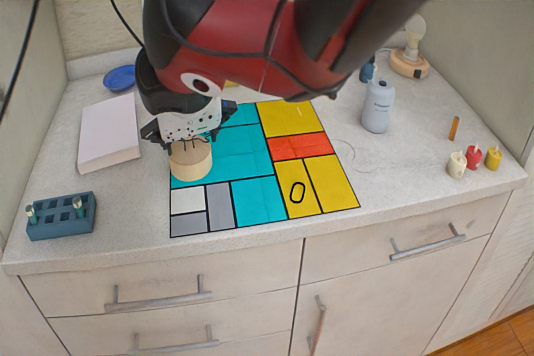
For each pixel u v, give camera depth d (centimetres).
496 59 71.2
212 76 35.2
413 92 86.4
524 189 71.7
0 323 61.4
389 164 66.7
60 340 68.4
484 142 72.7
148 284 61.6
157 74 39.5
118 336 69.7
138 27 88.9
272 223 56.7
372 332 91.7
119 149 64.7
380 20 18.3
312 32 23.0
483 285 96.5
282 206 59.0
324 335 85.8
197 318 70.4
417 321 95.9
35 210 54.5
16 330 63.6
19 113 60.7
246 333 77.3
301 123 75.2
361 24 19.1
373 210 58.6
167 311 67.2
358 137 72.4
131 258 53.4
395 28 19.6
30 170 64.6
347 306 79.8
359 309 82.0
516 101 66.7
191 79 35.8
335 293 75.2
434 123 77.0
